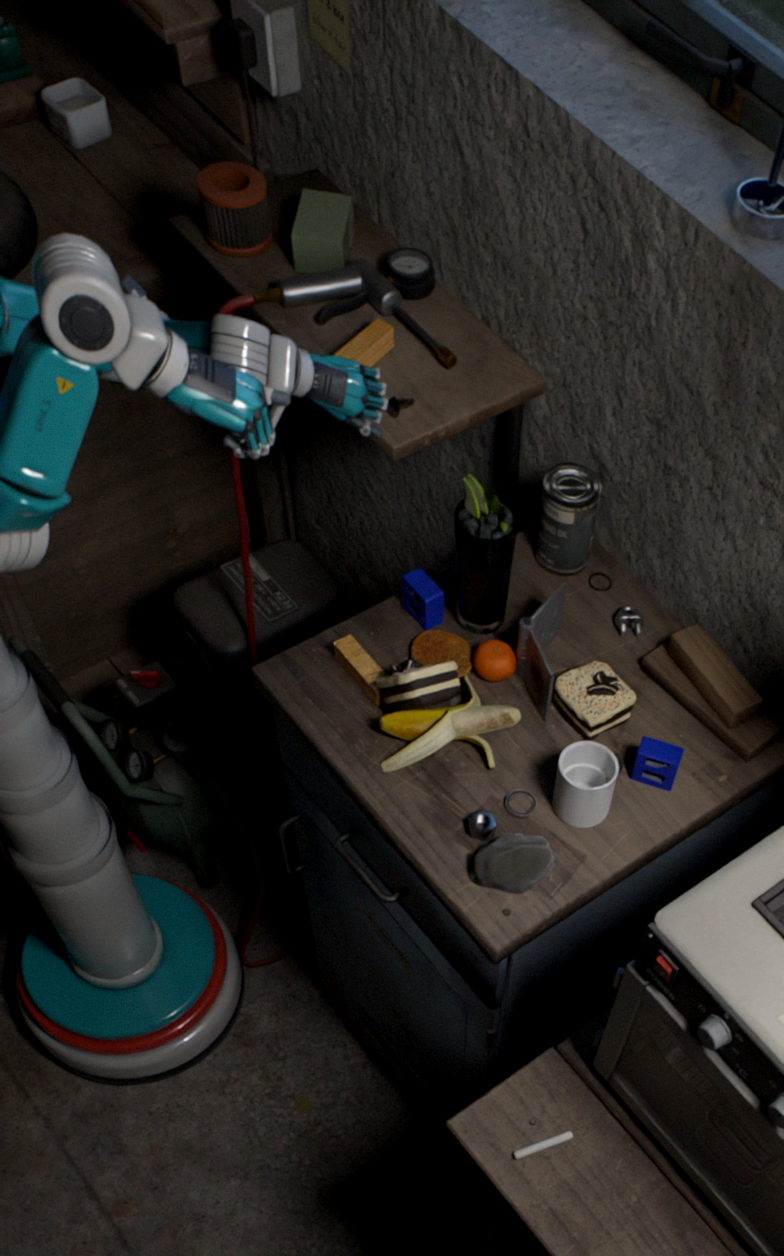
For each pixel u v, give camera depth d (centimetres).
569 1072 126.1
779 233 108.9
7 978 209.2
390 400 132.8
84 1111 200.5
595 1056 127.3
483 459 160.0
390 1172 202.2
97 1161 197.2
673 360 121.9
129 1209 194.4
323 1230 196.6
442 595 136.0
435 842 127.0
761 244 108.9
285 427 189.8
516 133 121.5
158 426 189.2
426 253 144.5
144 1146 199.2
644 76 118.7
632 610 143.0
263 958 216.7
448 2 120.4
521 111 119.2
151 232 164.5
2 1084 200.9
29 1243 190.2
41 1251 189.9
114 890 172.8
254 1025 210.8
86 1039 192.8
